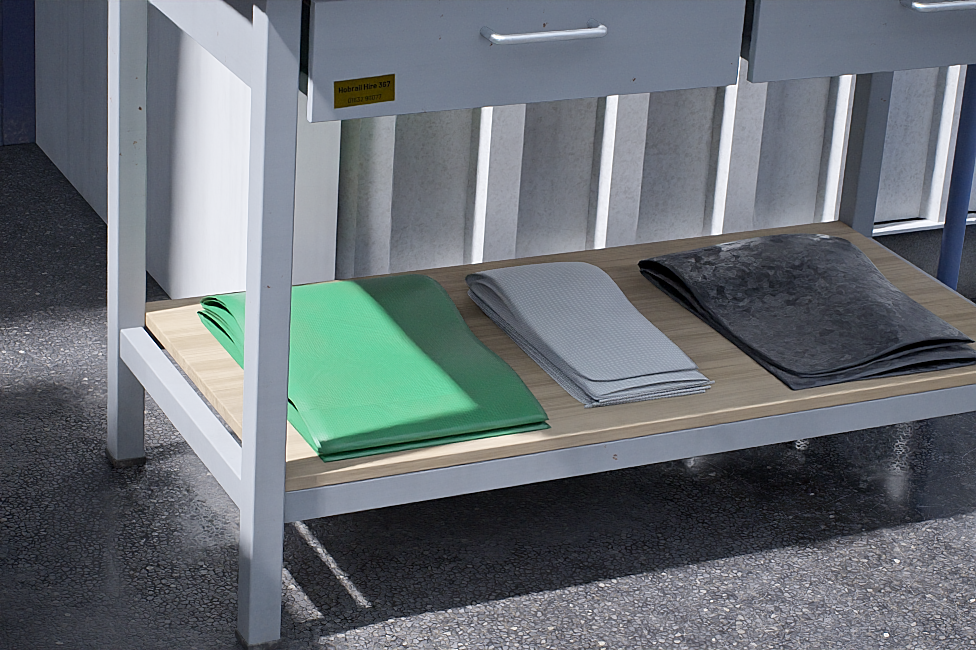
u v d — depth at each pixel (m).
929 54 2.906
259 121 2.578
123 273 3.127
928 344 3.188
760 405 3.022
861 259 3.379
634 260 3.442
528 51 2.664
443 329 3.089
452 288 3.305
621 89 2.736
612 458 2.952
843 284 3.293
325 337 3.033
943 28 2.900
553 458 2.913
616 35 2.705
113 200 3.097
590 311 3.142
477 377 2.969
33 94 4.342
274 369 2.692
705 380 3.044
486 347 3.057
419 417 2.877
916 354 3.161
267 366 2.686
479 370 2.985
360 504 2.817
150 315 3.157
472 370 2.982
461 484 2.869
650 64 2.740
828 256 3.352
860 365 3.135
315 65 2.559
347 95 2.588
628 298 3.312
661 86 2.757
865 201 3.611
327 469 2.786
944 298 3.385
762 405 3.024
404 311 3.102
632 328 3.118
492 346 3.135
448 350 3.038
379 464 2.808
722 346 3.182
